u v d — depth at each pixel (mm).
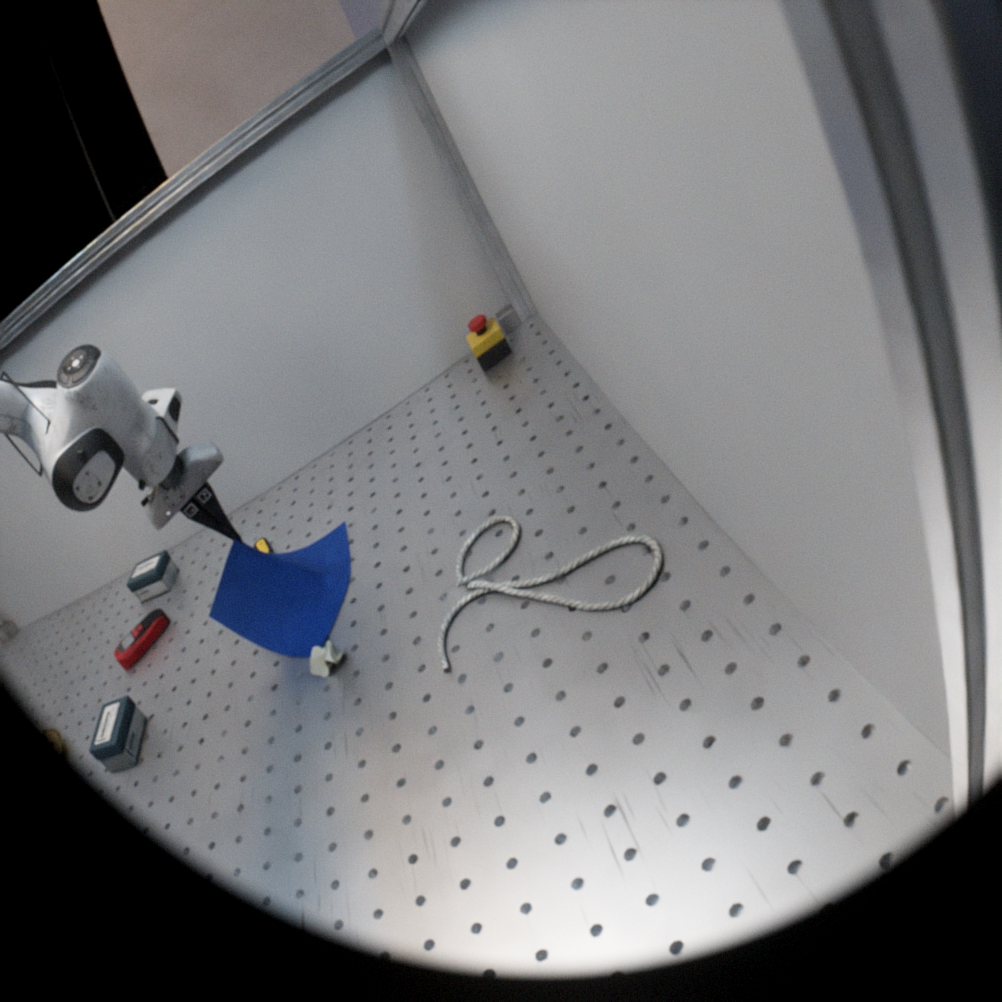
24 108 6649
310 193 1284
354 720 583
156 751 579
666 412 599
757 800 325
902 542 234
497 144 798
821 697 379
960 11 79
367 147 1314
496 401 1140
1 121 6536
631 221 419
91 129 5522
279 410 1268
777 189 227
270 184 1261
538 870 341
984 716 141
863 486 253
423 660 645
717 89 237
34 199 6711
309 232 1284
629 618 576
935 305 111
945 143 86
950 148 86
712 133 257
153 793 496
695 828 328
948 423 115
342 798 471
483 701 553
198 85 1820
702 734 410
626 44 298
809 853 259
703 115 258
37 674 813
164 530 1184
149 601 999
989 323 89
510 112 628
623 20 289
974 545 123
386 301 1330
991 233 83
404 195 1337
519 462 939
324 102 1289
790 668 423
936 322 111
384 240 1327
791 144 205
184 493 727
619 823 361
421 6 819
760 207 245
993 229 83
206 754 567
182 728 624
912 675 274
